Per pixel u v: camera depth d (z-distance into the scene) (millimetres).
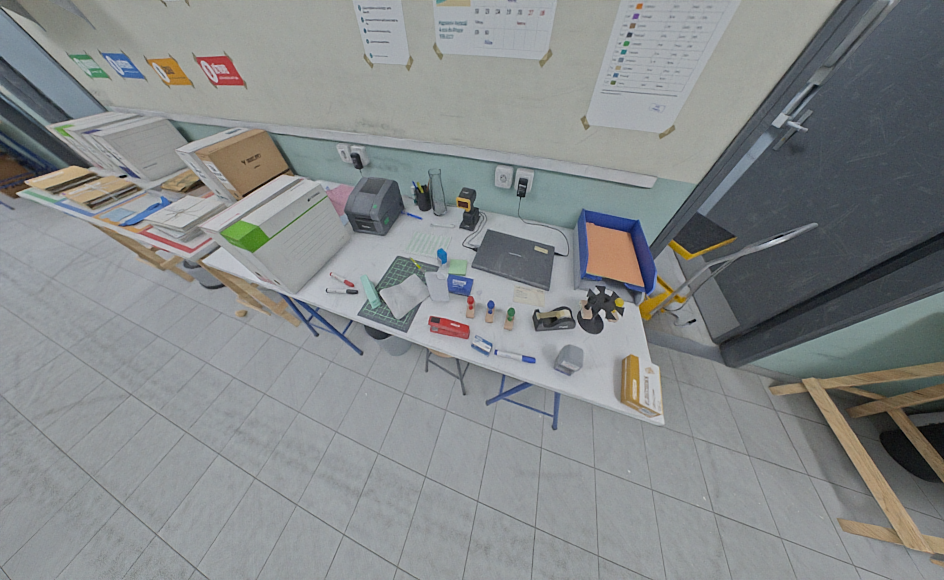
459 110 831
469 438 1131
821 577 816
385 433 1141
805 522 913
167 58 1063
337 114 999
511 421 1180
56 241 2117
